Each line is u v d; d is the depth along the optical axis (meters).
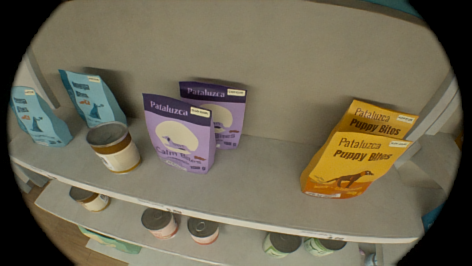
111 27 0.349
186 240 0.490
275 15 0.291
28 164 0.377
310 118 0.430
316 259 0.462
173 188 0.369
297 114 0.428
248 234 0.514
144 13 0.320
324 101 0.391
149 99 0.318
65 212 0.510
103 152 0.325
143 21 0.332
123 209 0.544
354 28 0.281
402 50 0.286
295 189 0.382
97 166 0.396
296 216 0.337
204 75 0.397
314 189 0.352
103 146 0.313
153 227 0.421
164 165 0.412
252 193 0.371
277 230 0.334
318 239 0.415
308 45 0.316
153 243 0.476
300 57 0.334
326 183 0.327
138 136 0.478
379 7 0.248
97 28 0.354
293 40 0.315
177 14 0.314
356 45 0.299
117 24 0.342
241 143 0.479
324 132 0.452
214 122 0.407
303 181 0.369
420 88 0.325
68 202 0.538
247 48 0.340
